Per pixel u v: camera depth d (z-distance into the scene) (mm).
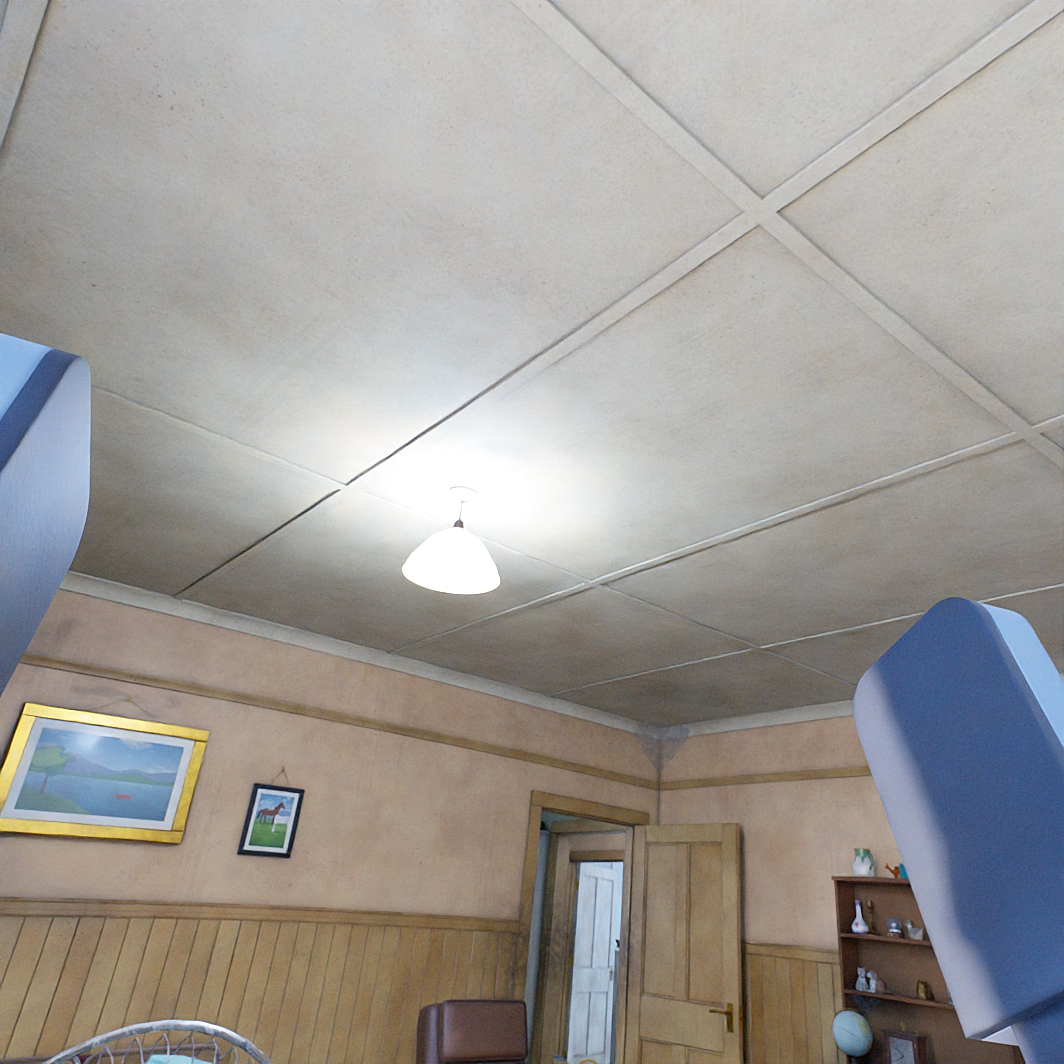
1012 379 2370
